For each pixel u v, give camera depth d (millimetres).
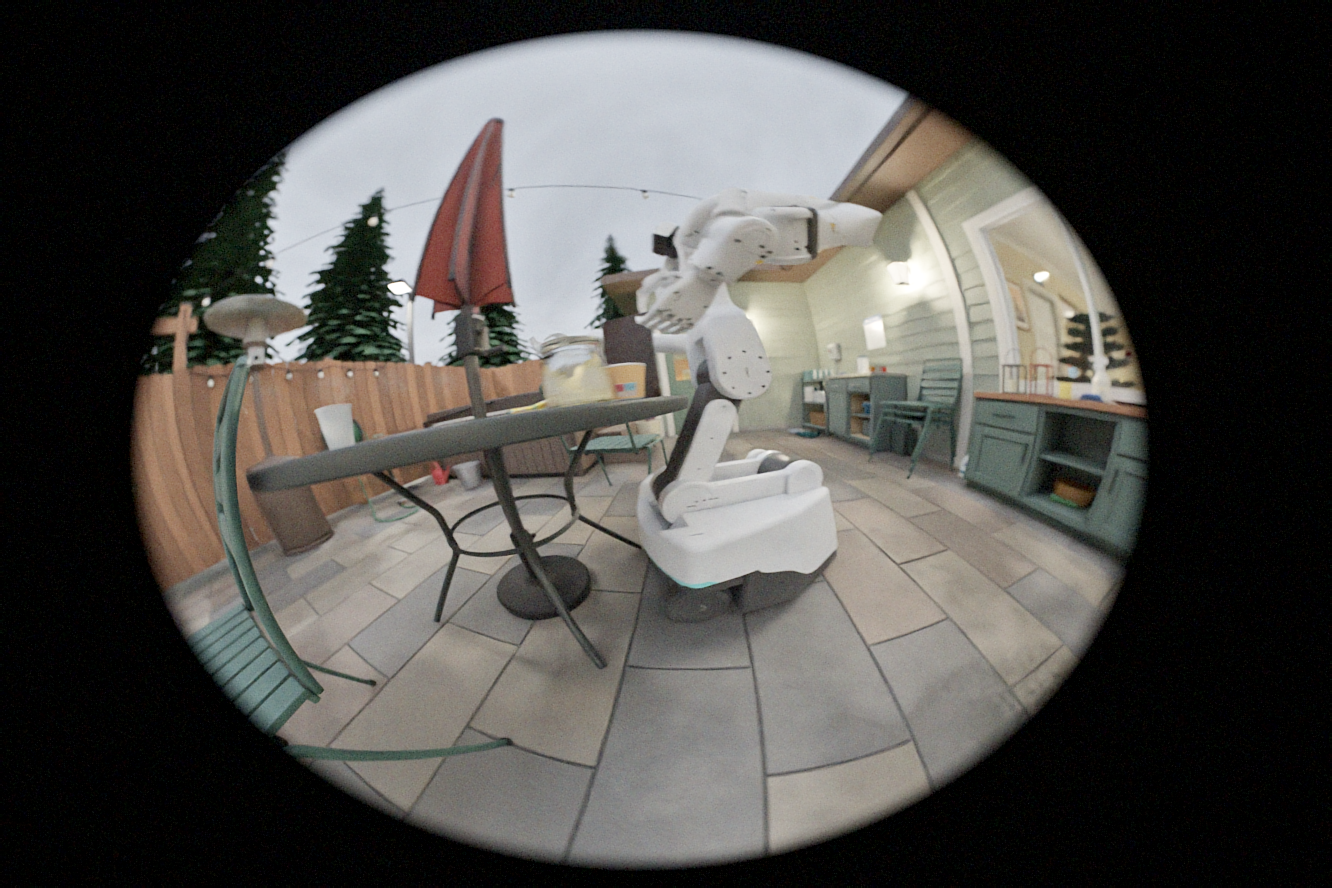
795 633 453
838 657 334
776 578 528
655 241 515
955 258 564
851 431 2172
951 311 846
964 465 937
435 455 156
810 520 553
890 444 1781
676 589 550
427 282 407
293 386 998
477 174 311
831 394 2378
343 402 1537
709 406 597
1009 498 524
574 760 168
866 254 1379
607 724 267
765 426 3572
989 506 594
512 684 357
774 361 3260
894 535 719
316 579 561
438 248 388
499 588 697
